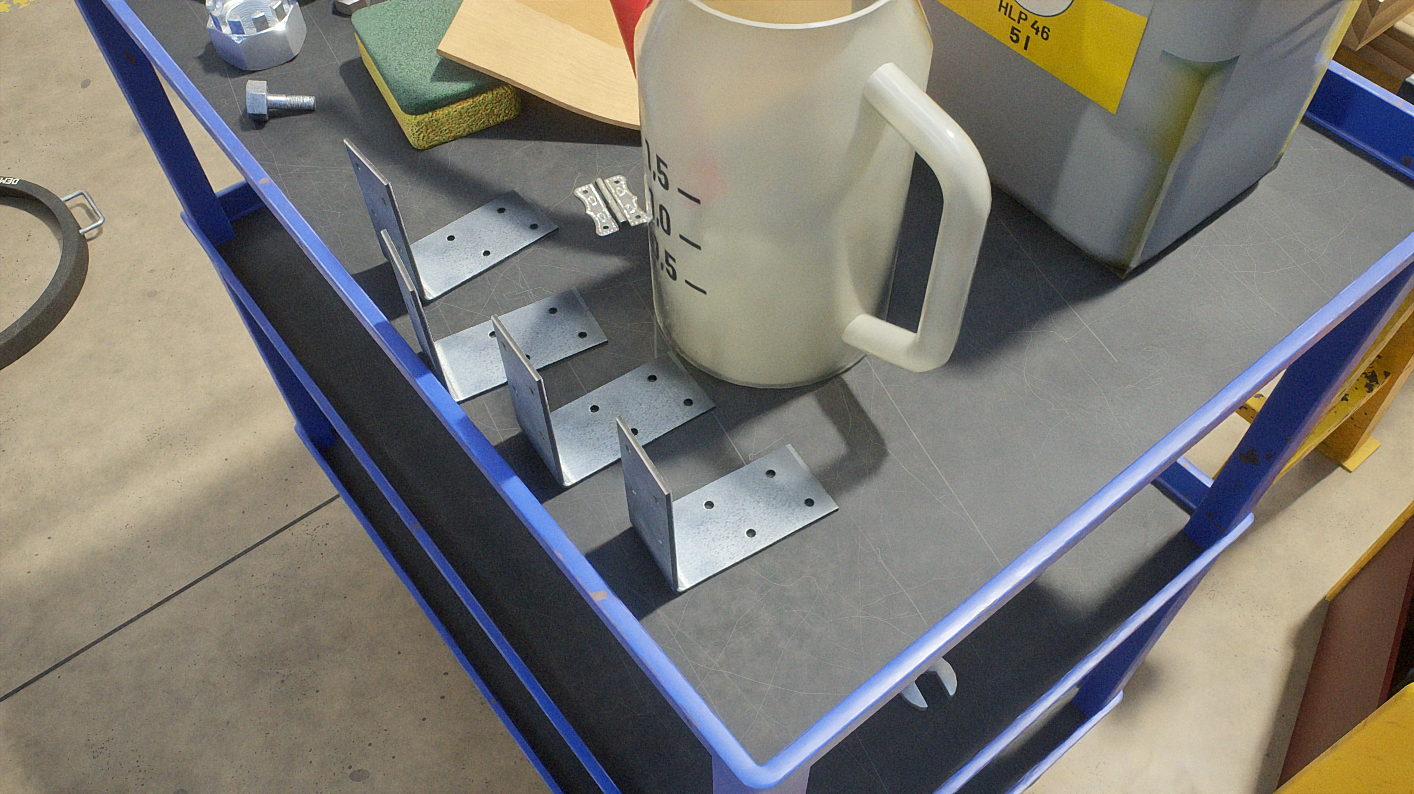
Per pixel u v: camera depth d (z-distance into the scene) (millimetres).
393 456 906
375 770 1302
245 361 1659
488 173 602
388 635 1400
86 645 1398
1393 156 595
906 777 749
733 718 425
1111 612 816
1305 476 1513
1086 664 763
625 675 794
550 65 616
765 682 433
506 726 1094
